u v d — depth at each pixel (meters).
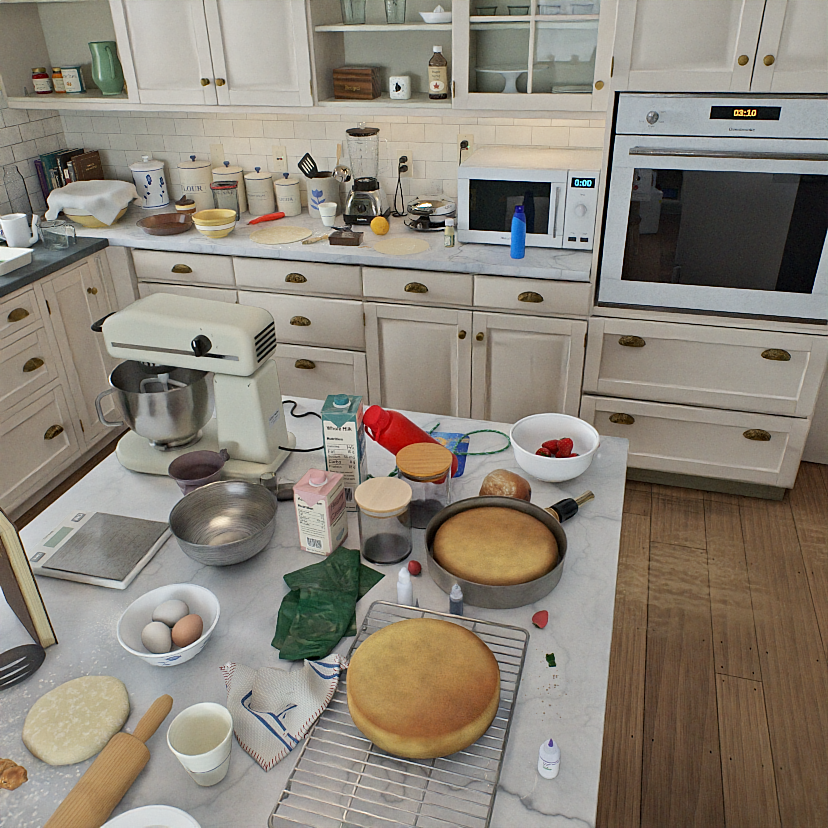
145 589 1.275
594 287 2.690
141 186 3.477
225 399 1.477
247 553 1.278
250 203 3.382
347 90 2.948
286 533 1.398
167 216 3.300
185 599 1.200
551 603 1.223
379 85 2.994
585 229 2.763
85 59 3.465
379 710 0.976
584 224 2.755
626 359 2.775
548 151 2.989
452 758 0.982
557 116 2.705
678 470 2.925
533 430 1.594
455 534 1.310
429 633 1.090
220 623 1.202
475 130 3.120
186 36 2.931
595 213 2.725
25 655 1.136
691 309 2.625
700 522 2.845
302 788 0.950
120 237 3.133
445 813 0.917
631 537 2.778
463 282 2.803
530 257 2.777
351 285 2.943
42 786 0.961
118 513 1.464
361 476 1.408
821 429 3.084
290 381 3.265
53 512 1.472
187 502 1.366
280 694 1.034
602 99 2.617
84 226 3.289
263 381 1.477
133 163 3.477
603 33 2.520
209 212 3.158
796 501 2.945
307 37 2.802
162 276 3.179
